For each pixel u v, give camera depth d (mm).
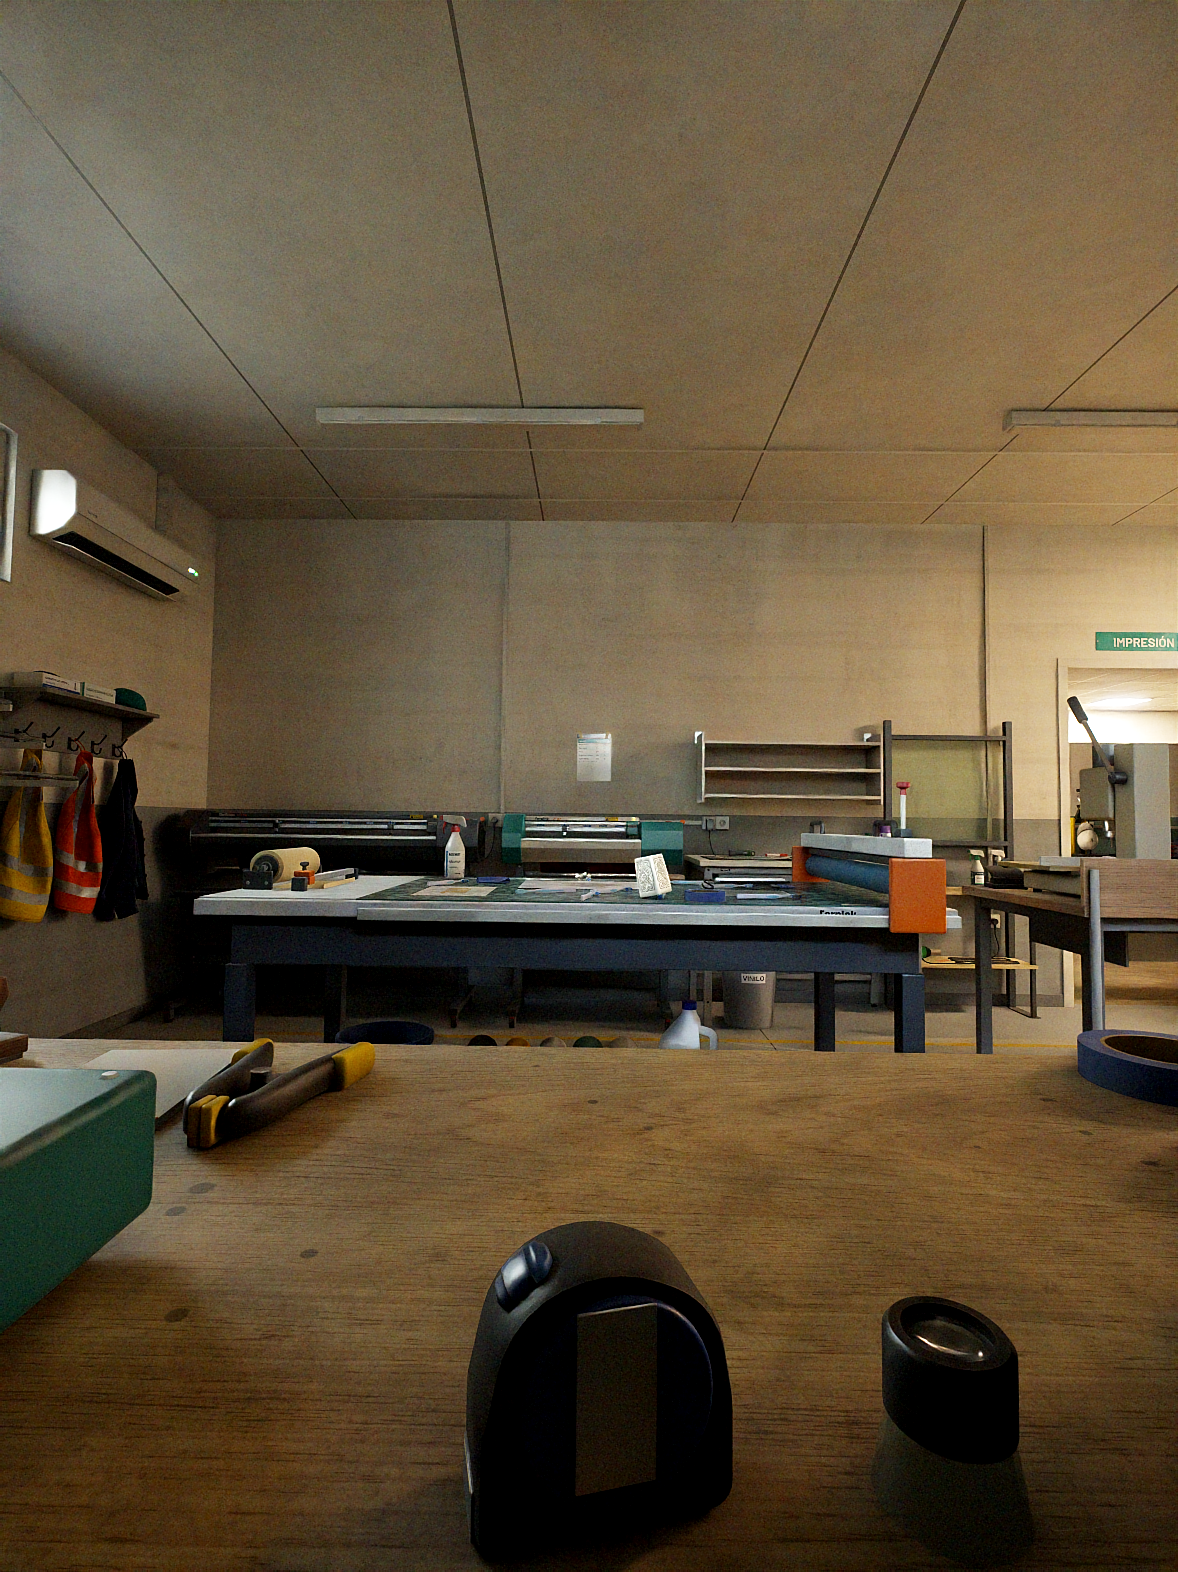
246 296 2792
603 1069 581
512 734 4769
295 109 2054
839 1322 288
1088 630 4757
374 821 4367
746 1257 331
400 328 2963
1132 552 4778
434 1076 560
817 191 2298
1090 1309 298
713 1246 339
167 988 4365
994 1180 406
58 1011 3482
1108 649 4746
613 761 4752
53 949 3445
